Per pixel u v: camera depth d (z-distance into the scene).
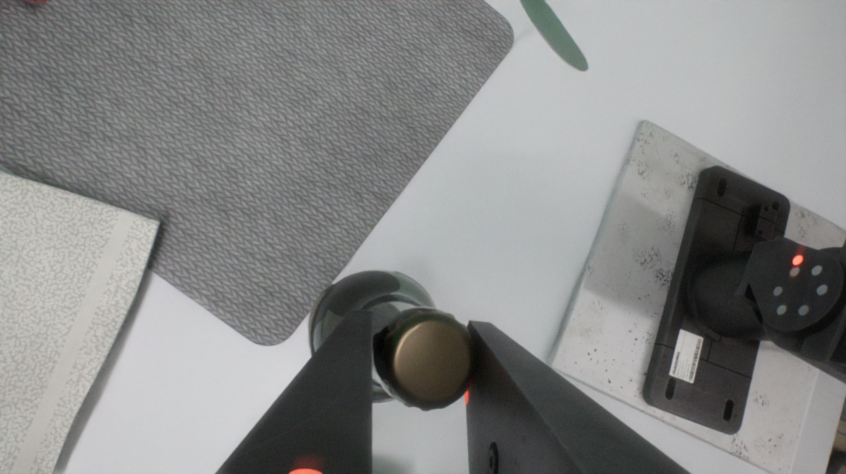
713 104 0.448
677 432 0.404
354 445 0.075
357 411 0.087
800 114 0.465
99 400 0.326
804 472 0.425
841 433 1.483
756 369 0.414
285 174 0.362
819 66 0.476
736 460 0.411
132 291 0.318
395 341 0.138
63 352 0.306
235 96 0.362
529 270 0.395
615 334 0.393
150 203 0.342
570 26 0.428
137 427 0.328
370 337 0.130
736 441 0.402
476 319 0.382
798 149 0.460
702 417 0.388
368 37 0.387
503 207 0.397
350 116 0.377
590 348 0.387
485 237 0.391
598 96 0.426
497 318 0.385
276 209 0.358
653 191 0.414
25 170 0.330
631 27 0.440
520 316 0.389
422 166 0.387
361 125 0.378
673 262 0.410
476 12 0.408
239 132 0.360
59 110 0.338
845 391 0.443
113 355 0.330
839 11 0.489
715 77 0.451
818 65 0.476
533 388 0.108
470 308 0.382
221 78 0.361
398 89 0.387
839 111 0.474
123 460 0.325
